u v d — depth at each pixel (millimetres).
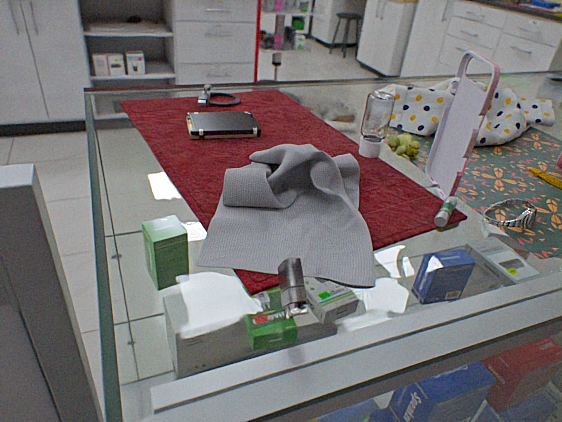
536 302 387
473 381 536
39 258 495
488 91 423
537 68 2937
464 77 483
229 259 378
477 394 544
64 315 555
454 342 340
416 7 3978
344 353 324
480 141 642
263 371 303
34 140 2618
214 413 273
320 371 306
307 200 460
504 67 3170
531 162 624
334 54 5184
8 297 514
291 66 4561
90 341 1439
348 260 386
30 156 2450
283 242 401
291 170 463
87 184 2254
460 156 483
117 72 2677
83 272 1707
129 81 3074
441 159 530
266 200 436
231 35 2714
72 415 669
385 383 310
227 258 379
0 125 2585
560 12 2869
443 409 528
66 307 550
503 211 499
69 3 2337
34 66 2439
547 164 622
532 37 2939
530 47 2962
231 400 282
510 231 465
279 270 338
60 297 537
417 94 675
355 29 5363
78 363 612
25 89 2486
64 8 2341
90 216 2022
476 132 448
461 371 547
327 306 722
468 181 556
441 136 533
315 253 383
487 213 491
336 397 293
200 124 593
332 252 392
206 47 2739
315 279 776
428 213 475
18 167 469
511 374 587
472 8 3358
